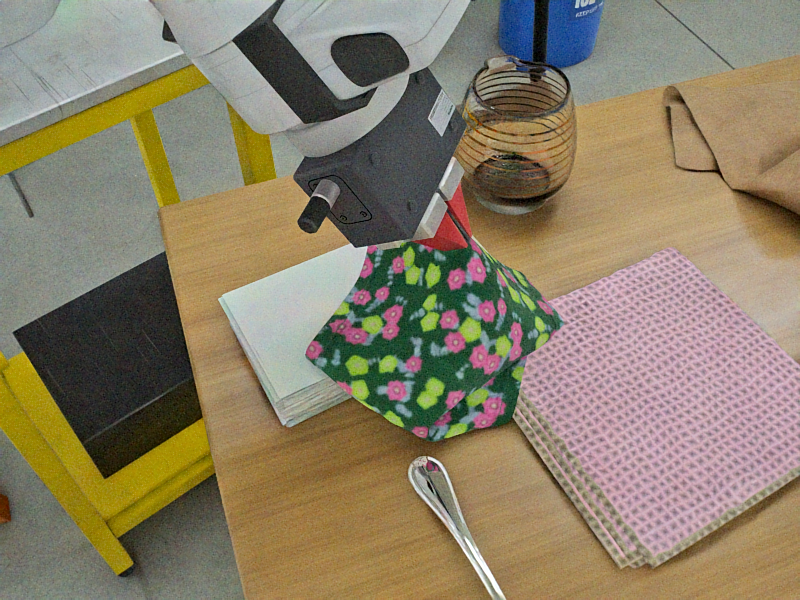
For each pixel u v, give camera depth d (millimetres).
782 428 446
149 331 1140
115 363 1103
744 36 2096
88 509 999
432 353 438
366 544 415
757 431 445
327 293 487
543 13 1108
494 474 441
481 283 439
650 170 609
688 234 562
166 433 1123
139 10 747
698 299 510
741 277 534
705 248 553
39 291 1533
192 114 1904
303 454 451
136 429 1074
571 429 448
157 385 1077
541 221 574
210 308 524
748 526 417
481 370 442
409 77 389
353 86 325
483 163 534
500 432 458
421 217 388
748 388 464
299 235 568
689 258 547
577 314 504
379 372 444
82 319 1157
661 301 510
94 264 1578
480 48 2072
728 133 607
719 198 587
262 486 438
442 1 302
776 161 603
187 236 570
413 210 381
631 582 399
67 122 666
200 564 1167
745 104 621
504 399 461
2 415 810
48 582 1151
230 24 313
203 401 478
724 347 484
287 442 456
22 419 832
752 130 607
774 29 2118
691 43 2076
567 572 403
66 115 660
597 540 414
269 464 447
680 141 622
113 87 673
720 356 480
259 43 311
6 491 1250
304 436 459
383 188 368
